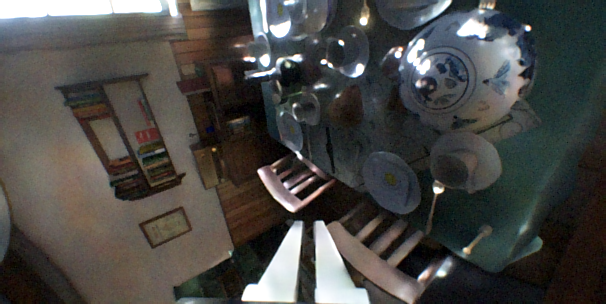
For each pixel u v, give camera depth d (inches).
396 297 26.77
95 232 89.01
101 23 68.02
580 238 17.88
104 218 89.09
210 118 96.92
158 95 85.14
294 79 36.50
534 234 24.20
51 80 68.48
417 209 27.50
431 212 25.51
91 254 90.89
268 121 55.24
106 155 81.97
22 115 67.62
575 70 14.17
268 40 42.98
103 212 88.19
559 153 16.00
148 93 83.18
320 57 32.70
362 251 33.25
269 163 104.90
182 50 84.32
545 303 21.30
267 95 51.02
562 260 19.25
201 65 79.75
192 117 94.53
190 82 80.21
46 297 67.94
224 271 123.74
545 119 15.97
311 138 41.74
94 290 96.27
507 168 18.73
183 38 81.01
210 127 95.63
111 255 95.28
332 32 29.32
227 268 125.22
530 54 12.17
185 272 118.76
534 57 12.30
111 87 76.79
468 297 38.80
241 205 123.94
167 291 116.59
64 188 79.00
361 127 30.59
